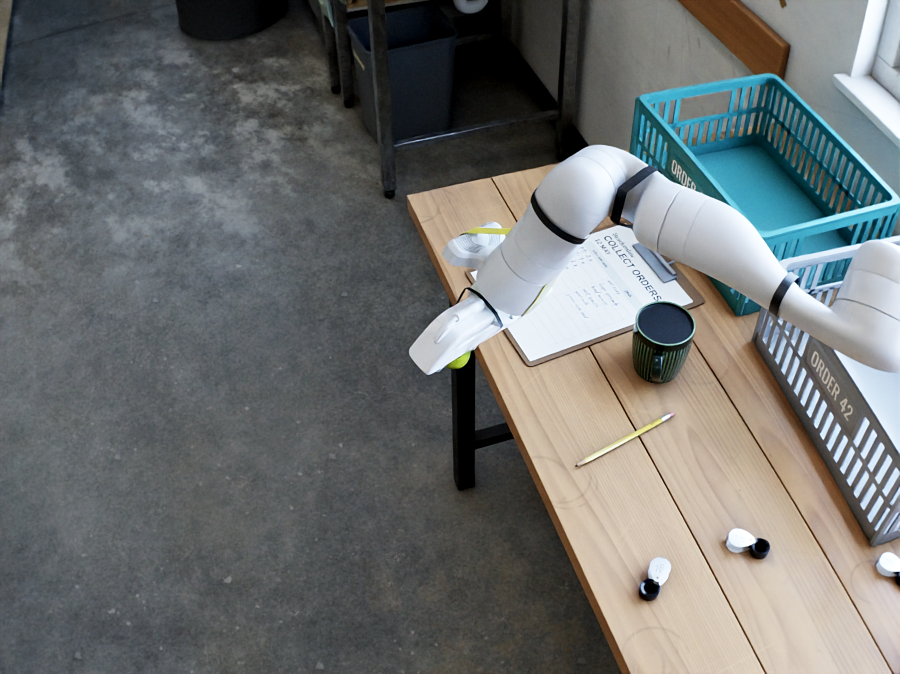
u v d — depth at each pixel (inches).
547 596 80.87
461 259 41.08
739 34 75.86
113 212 116.85
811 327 32.83
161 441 92.71
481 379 97.37
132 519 86.56
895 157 61.99
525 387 55.85
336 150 123.74
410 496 88.15
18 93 138.24
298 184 119.16
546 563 83.08
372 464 90.63
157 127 129.17
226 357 100.01
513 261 39.60
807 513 49.38
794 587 46.40
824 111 68.85
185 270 109.16
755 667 43.55
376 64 102.23
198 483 89.33
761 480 50.97
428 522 86.22
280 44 143.14
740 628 45.05
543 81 126.17
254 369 98.83
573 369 56.69
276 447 92.11
